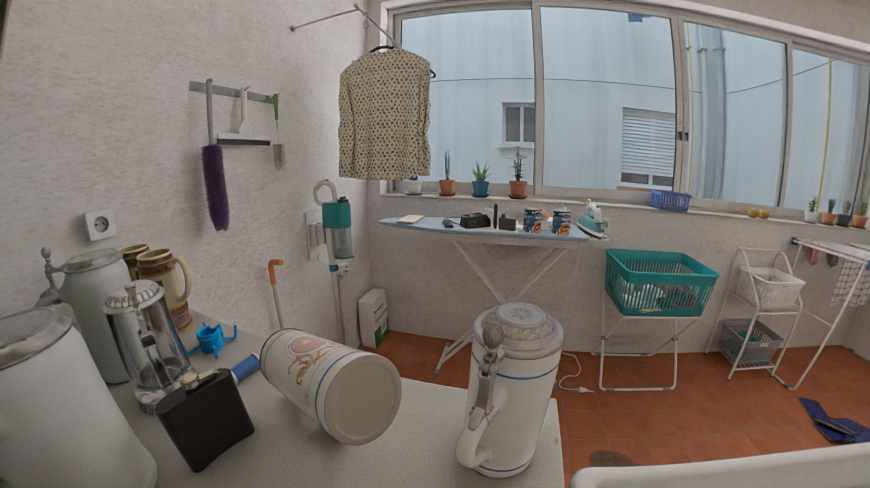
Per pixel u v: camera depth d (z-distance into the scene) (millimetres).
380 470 244
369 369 227
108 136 453
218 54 728
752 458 191
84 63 355
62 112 336
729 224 1293
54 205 347
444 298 1927
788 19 848
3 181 247
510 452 222
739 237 1282
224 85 784
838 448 147
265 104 986
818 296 1110
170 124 623
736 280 1333
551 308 1743
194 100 686
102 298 263
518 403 207
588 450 995
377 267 2014
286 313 1199
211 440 218
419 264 1920
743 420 872
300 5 1041
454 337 1976
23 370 86
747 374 1155
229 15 720
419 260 1914
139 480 147
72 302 236
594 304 1660
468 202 1742
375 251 1989
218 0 659
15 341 87
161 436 222
